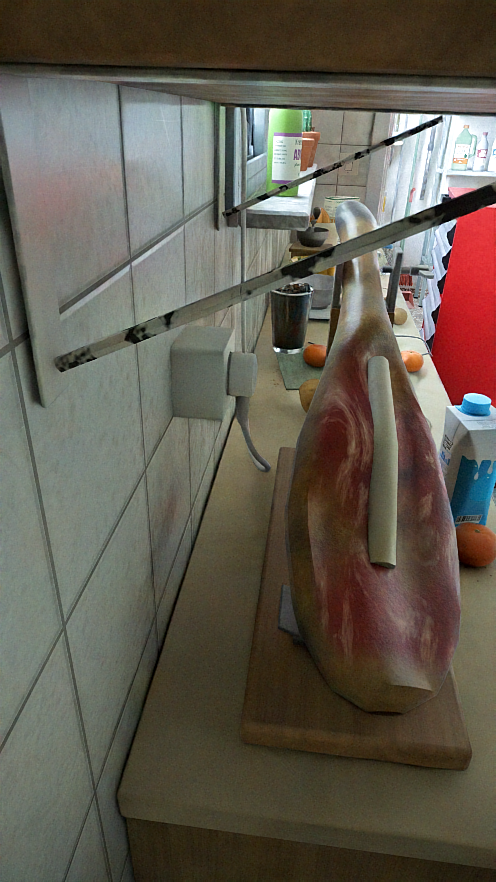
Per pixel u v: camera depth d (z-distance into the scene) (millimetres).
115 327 326
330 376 519
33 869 274
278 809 394
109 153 294
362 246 197
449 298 1830
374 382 510
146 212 366
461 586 591
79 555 300
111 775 396
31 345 221
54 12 152
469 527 619
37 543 249
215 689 475
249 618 543
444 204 189
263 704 433
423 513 470
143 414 399
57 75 177
